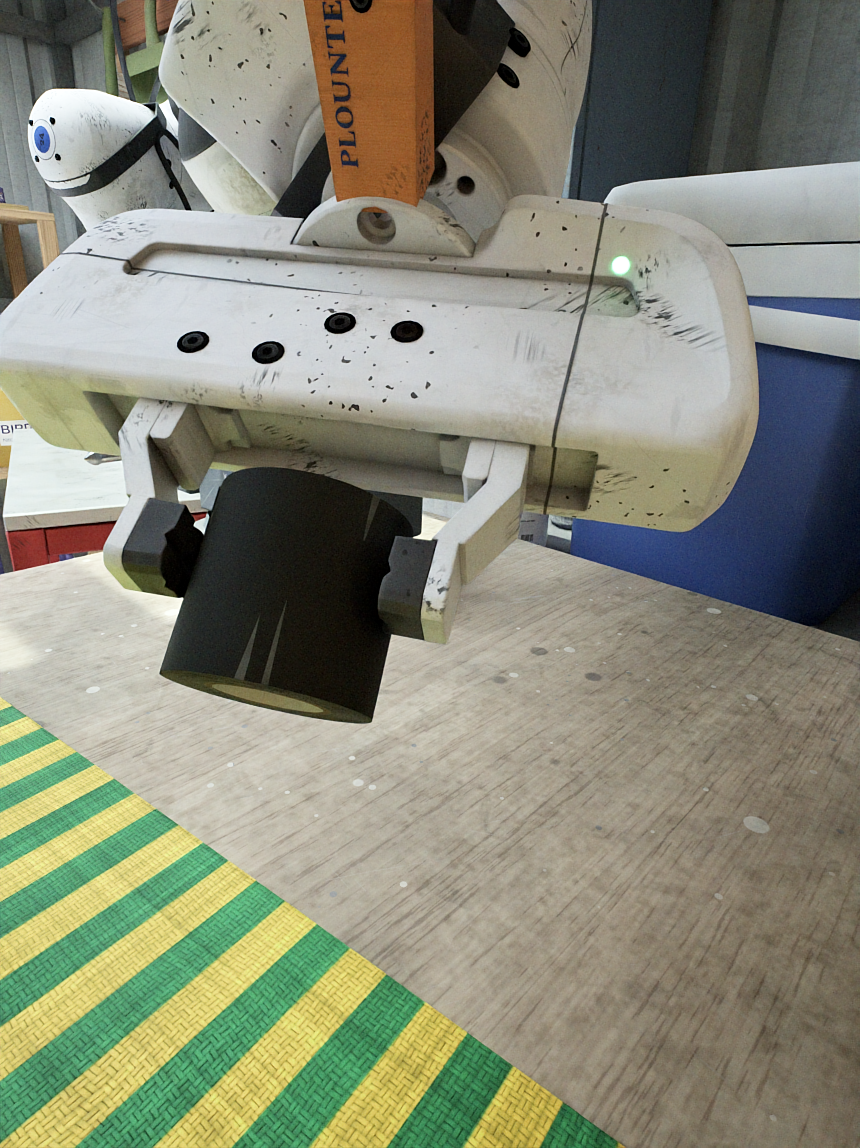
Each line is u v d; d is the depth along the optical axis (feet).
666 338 0.553
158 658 1.259
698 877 0.819
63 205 7.289
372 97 0.551
